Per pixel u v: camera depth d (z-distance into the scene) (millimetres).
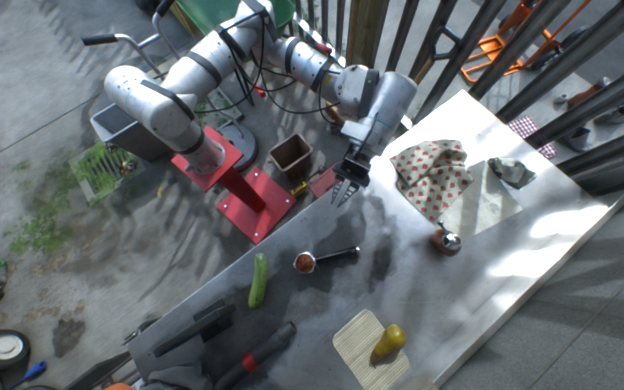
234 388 686
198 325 595
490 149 864
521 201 805
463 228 787
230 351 713
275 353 707
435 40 1036
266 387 683
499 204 805
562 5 671
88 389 1328
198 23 1553
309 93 2000
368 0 980
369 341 703
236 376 654
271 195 1742
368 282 752
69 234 1734
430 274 751
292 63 723
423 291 738
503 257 757
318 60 700
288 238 802
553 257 676
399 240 785
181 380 648
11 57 2258
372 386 671
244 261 786
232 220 1700
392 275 755
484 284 737
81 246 1704
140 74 622
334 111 1683
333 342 706
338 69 695
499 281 737
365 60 1272
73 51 2247
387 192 834
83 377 1090
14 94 2129
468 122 899
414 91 570
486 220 792
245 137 1795
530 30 753
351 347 700
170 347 584
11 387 1461
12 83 2166
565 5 659
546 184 818
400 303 731
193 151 837
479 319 669
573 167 897
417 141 885
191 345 722
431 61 1019
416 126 903
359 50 1211
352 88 585
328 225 809
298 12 1754
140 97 582
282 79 2053
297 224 814
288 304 743
